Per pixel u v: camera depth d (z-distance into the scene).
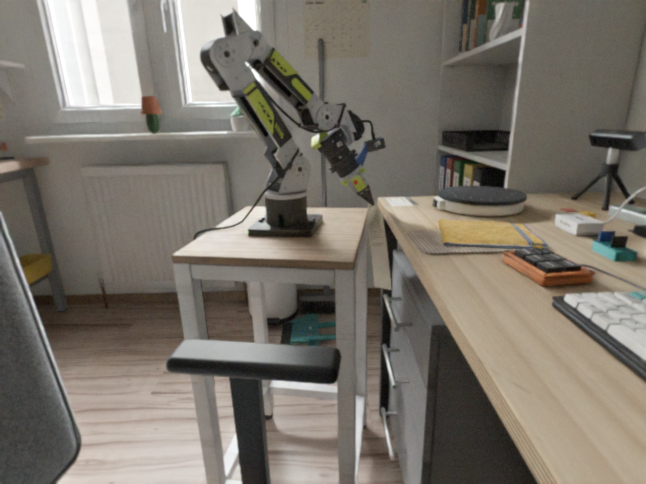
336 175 1.972
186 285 0.760
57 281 2.044
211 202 1.892
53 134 1.909
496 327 0.434
